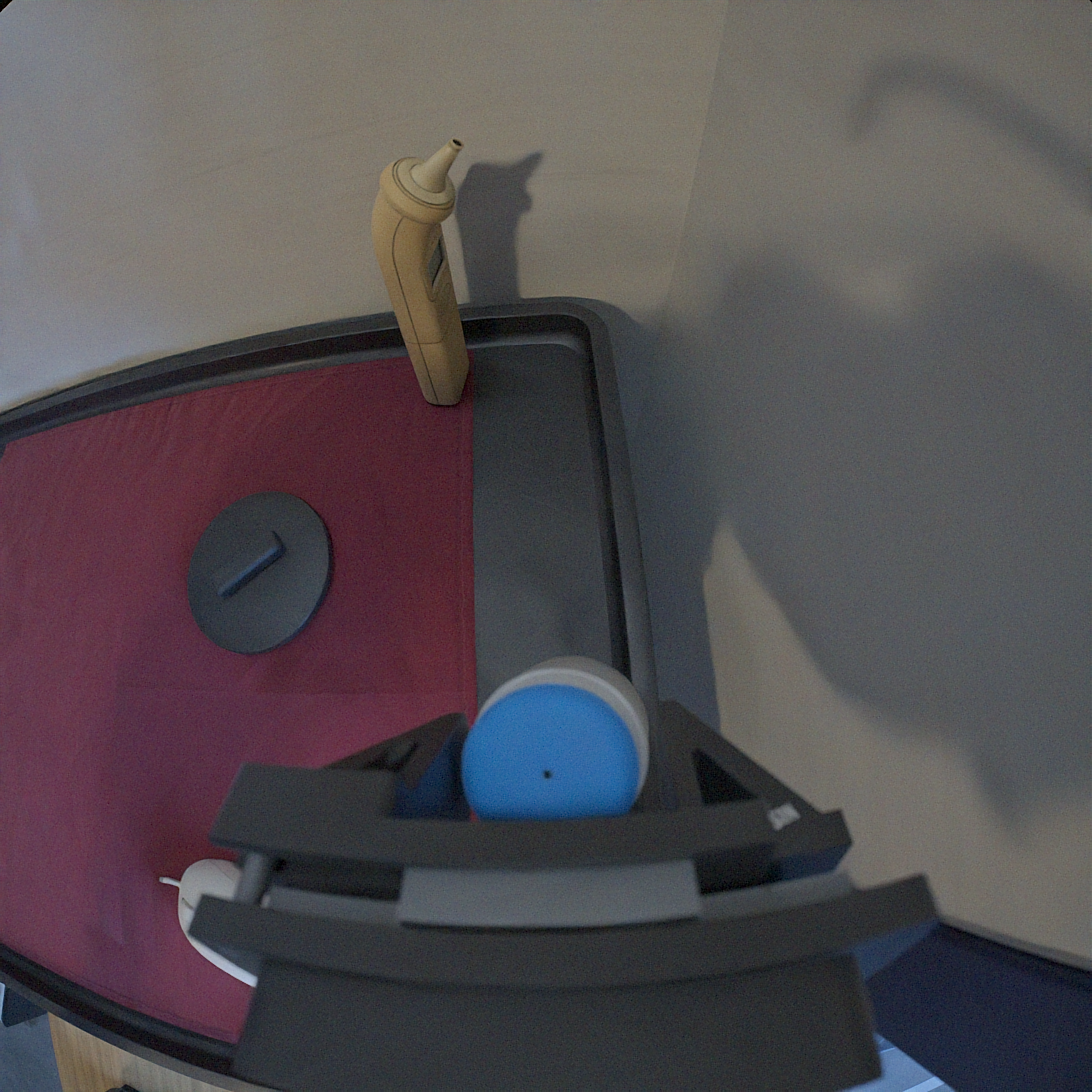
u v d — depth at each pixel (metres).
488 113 0.208
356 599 0.274
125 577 0.279
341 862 0.065
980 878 0.083
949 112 0.070
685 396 0.330
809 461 0.177
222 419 0.319
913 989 0.091
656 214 0.276
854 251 0.126
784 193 0.158
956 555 0.104
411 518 0.290
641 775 0.127
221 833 0.066
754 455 0.229
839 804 0.157
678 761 0.103
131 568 0.281
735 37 0.153
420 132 0.214
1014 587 0.084
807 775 0.183
